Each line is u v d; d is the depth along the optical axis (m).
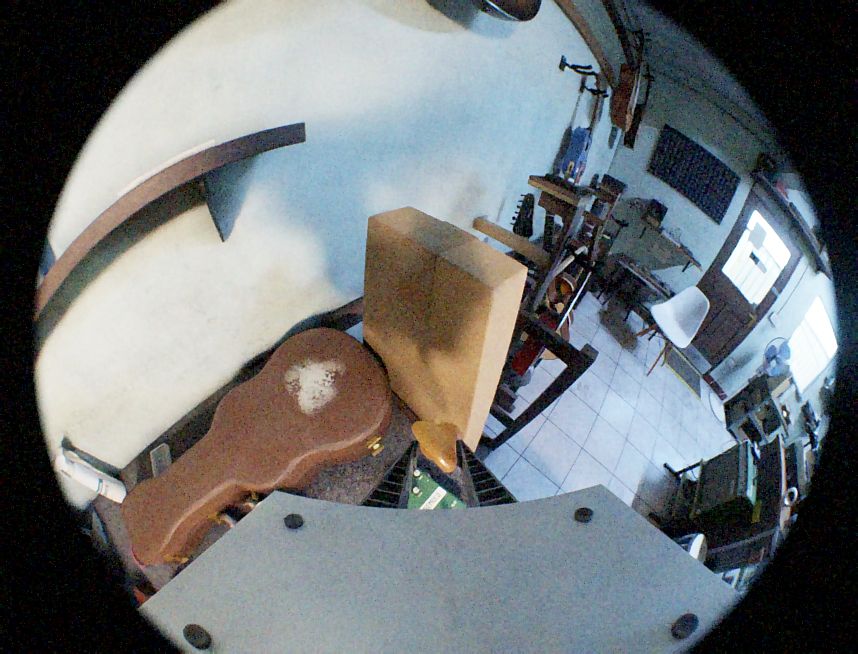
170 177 0.086
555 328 0.740
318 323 0.564
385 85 0.271
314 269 0.462
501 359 0.287
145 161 0.091
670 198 1.351
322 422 0.323
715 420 1.390
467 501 0.365
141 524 0.109
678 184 1.189
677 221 1.413
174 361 0.292
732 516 0.373
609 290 2.301
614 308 2.219
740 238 0.885
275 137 0.139
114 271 0.127
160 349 0.256
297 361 0.379
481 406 0.331
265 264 0.367
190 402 0.359
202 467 0.231
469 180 0.612
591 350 0.547
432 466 0.401
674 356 1.896
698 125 0.636
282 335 0.496
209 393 0.397
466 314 0.219
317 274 0.475
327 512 0.060
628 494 1.024
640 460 1.171
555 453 1.206
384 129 0.346
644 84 0.762
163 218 0.168
